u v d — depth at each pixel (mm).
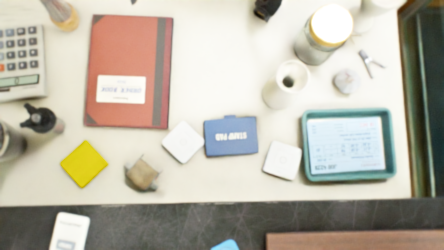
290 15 915
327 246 600
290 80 866
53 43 895
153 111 862
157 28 886
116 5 910
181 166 865
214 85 890
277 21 913
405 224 622
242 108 884
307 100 890
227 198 858
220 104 885
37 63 867
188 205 619
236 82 892
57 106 877
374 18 918
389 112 860
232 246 609
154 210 617
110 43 880
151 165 864
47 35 897
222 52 900
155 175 832
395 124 887
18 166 858
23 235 608
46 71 881
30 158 861
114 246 609
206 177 863
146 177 831
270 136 878
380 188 868
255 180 864
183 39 902
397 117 889
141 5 911
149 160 865
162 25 887
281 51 903
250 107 885
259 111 884
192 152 854
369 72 898
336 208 623
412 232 605
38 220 611
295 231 617
